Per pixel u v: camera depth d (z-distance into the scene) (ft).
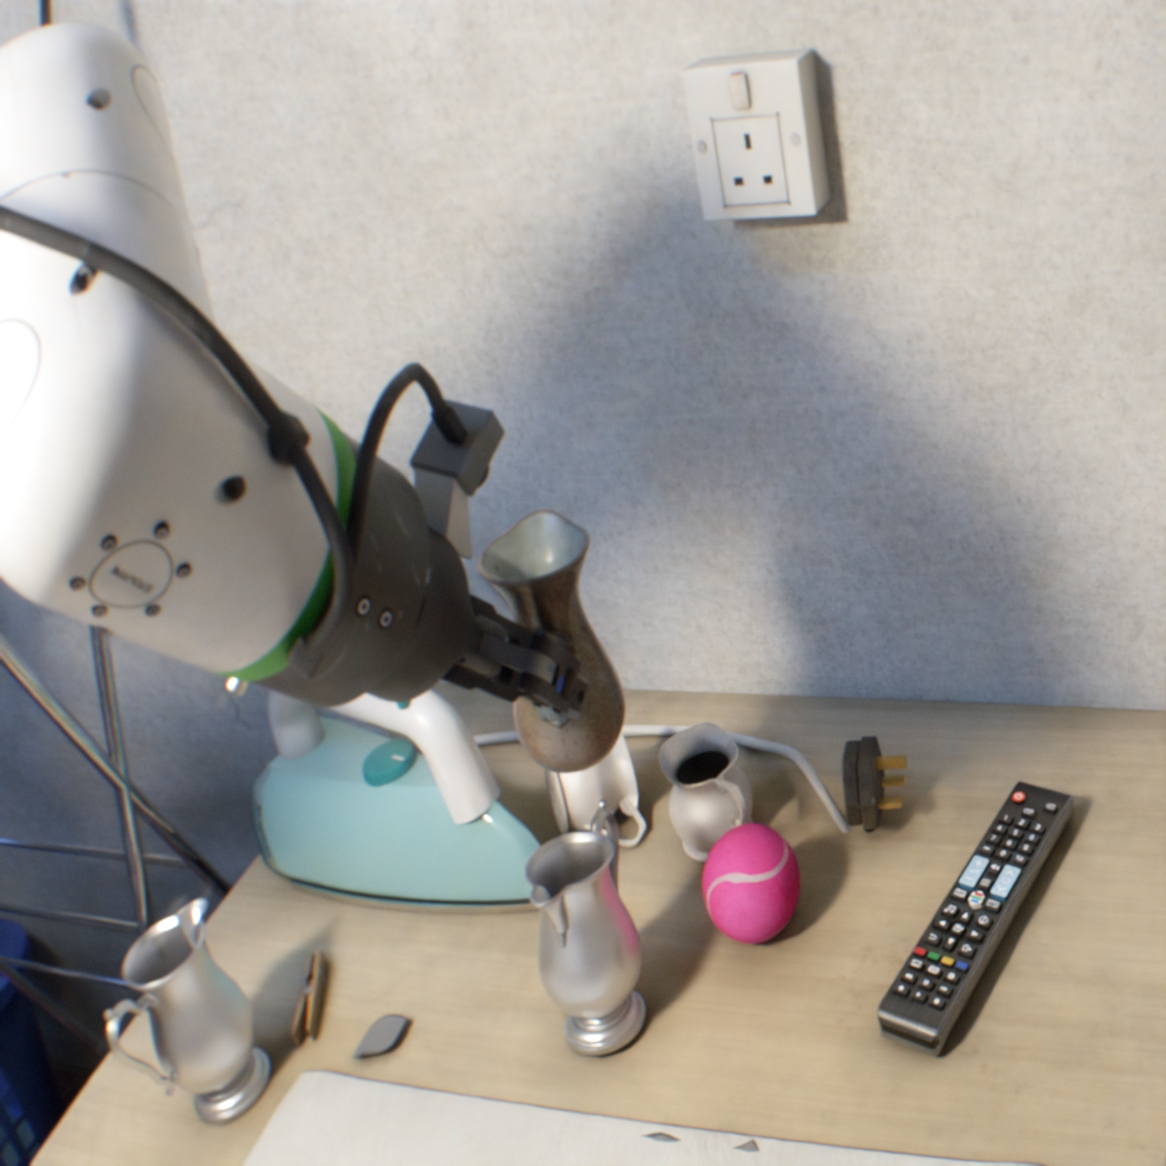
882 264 2.777
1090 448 2.933
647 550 3.247
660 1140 2.271
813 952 2.647
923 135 2.620
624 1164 2.230
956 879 2.692
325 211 2.870
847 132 2.637
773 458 3.061
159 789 4.032
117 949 4.567
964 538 3.099
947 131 2.609
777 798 3.041
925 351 2.868
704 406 3.014
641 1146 2.261
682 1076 2.410
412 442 3.177
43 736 4.008
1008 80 2.539
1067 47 2.490
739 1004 2.545
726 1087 2.386
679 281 2.859
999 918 2.591
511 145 2.737
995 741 3.164
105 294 1.188
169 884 4.288
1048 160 2.612
